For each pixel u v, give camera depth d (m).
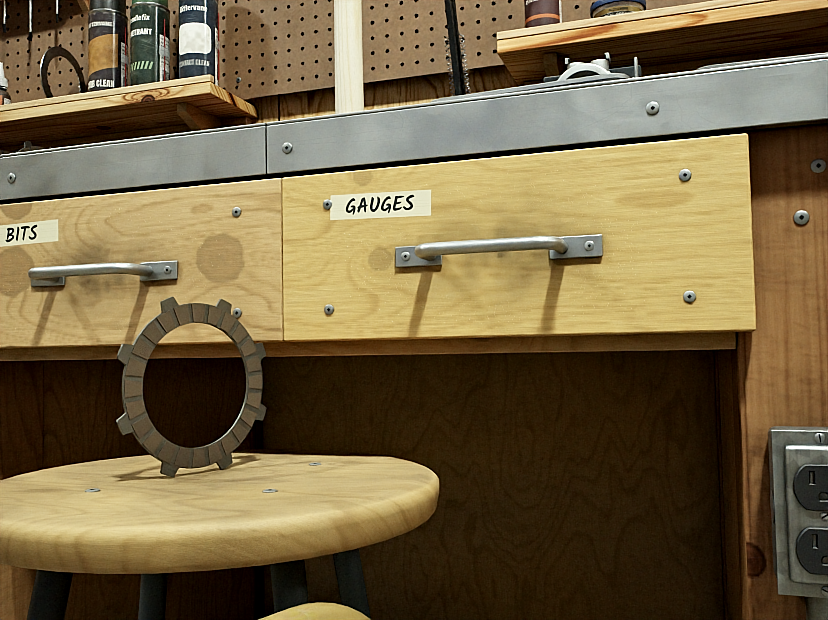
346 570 0.640
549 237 0.556
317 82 1.349
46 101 1.374
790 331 0.557
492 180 0.608
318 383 1.282
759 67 0.552
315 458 0.670
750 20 1.022
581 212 0.586
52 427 0.885
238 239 0.677
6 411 0.821
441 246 0.577
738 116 0.555
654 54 1.135
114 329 0.713
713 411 1.091
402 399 1.235
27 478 0.585
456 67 1.155
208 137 0.692
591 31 1.080
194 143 0.697
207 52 1.333
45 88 1.394
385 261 0.633
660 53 1.132
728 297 0.551
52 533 0.428
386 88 1.335
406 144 0.633
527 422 1.172
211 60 1.338
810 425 0.550
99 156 0.729
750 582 0.558
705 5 1.035
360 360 1.261
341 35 0.731
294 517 0.445
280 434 1.300
